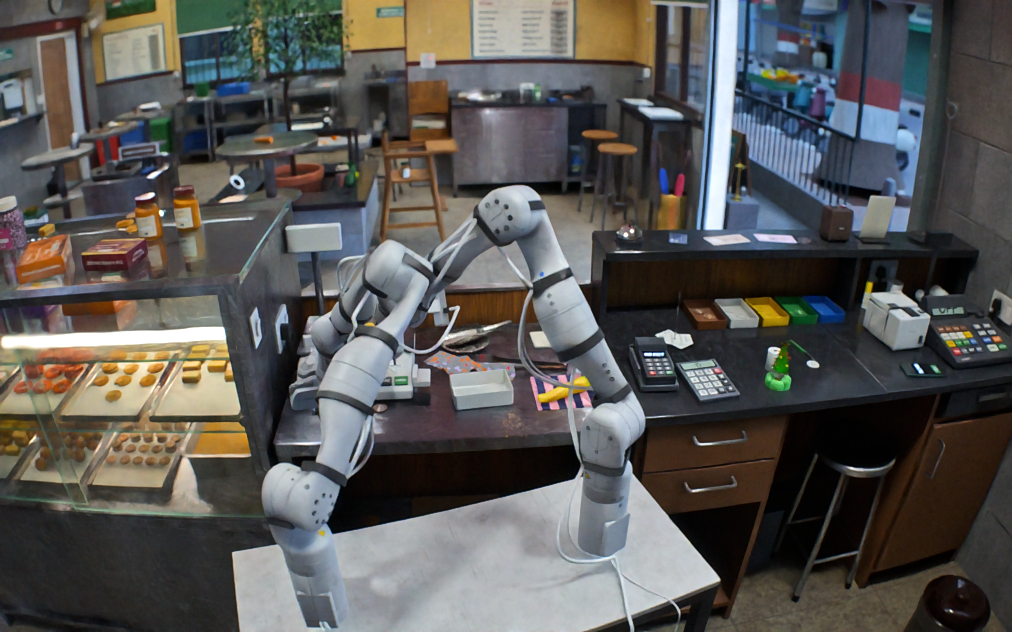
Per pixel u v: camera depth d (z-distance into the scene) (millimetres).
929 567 2156
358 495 2419
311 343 1607
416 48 6219
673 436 1665
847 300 2128
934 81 2142
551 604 1192
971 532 2081
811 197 5692
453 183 6319
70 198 4733
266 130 6064
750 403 1660
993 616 1867
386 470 2378
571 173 6523
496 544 1339
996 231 1963
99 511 1621
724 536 2102
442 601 1198
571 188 6726
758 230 2133
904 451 1911
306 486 995
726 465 1731
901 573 2154
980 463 1897
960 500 1966
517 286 2110
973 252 2053
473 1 6050
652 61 5898
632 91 6588
